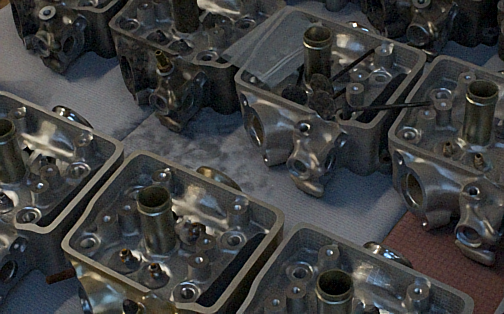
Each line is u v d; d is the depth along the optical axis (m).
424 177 0.928
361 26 1.063
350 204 0.980
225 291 0.822
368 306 0.857
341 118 0.997
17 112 0.987
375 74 1.033
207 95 1.076
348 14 1.206
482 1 1.106
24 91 1.127
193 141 1.055
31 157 0.972
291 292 0.810
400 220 0.962
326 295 0.758
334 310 0.768
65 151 0.964
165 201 0.858
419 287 0.808
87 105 1.105
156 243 0.861
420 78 0.996
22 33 1.166
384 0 1.140
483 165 0.941
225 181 0.911
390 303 0.818
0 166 0.927
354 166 1.004
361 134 0.969
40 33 1.115
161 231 0.852
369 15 1.178
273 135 1.000
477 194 0.897
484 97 0.944
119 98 1.111
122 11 1.113
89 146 0.950
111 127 1.077
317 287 0.764
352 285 0.764
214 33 1.070
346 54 1.053
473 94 0.941
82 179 0.940
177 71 1.048
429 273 0.914
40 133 0.981
